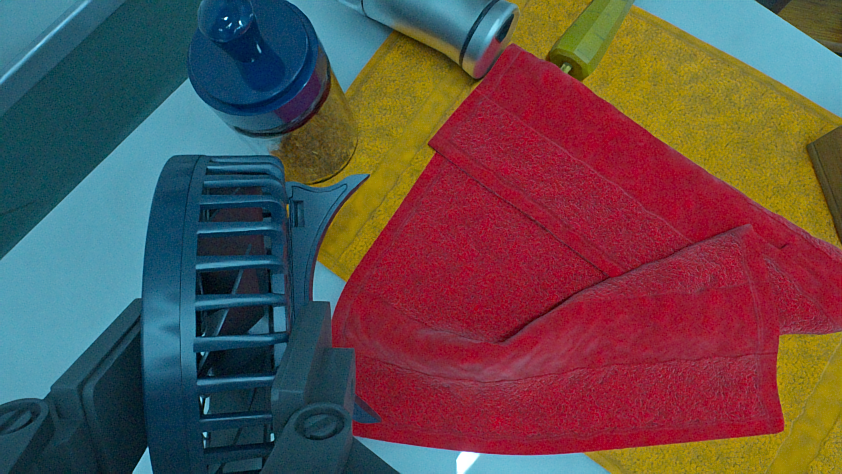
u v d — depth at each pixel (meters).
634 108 0.390
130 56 0.715
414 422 0.358
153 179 0.411
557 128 0.379
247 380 0.128
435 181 0.386
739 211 0.358
